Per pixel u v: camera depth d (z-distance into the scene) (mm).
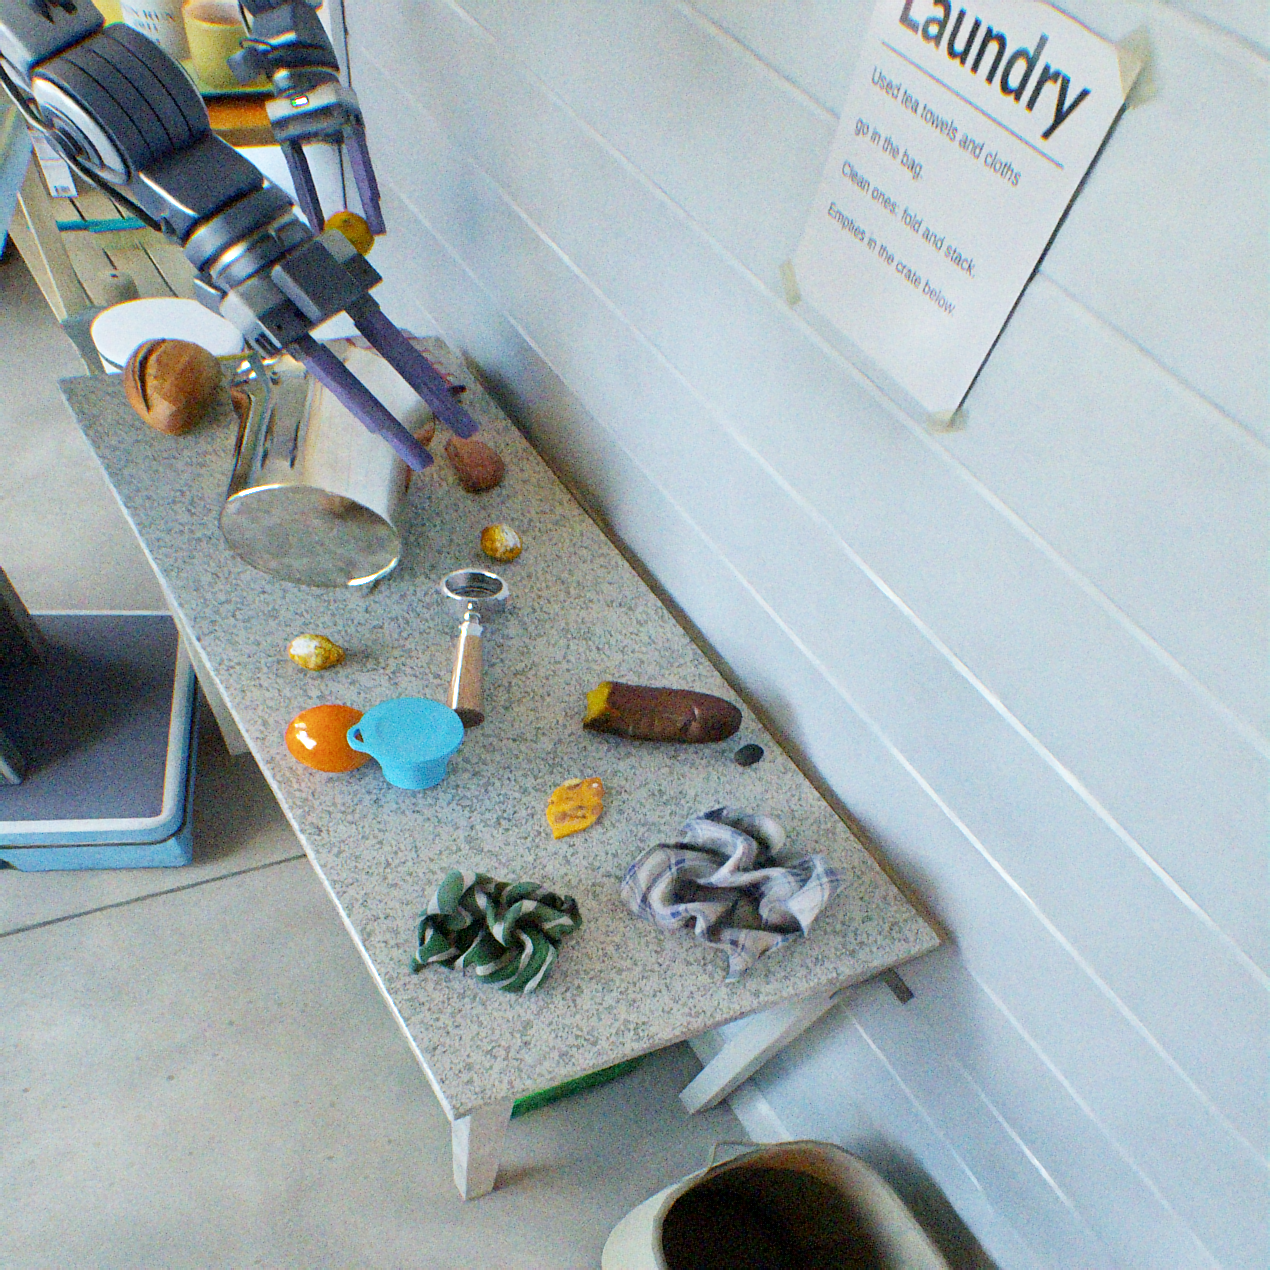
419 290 1451
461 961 881
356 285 611
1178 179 534
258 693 1038
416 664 1084
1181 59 510
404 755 925
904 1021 1154
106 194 575
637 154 905
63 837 1676
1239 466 570
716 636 1148
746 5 730
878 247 716
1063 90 560
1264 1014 717
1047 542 706
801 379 847
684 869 958
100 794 1683
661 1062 1783
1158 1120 859
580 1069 870
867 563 876
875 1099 1302
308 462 988
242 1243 1549
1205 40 498
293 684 1050
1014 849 869
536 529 1217
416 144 1266
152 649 1856
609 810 1014
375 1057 1726
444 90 1150
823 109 715
